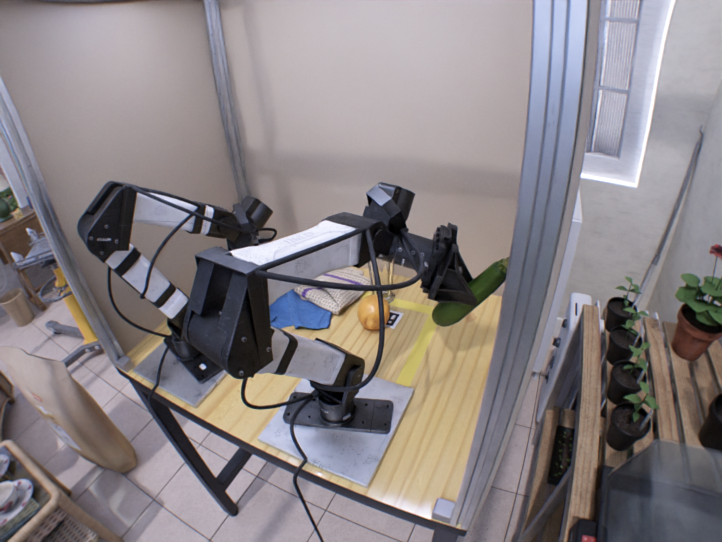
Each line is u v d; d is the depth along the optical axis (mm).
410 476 599
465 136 802
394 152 894
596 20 158
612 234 1627
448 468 605
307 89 895
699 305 784
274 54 876
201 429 1671
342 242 514
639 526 539
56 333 2257
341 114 896
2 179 2133
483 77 717
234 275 386
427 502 557
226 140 1051
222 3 846
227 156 1073
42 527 895
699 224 1200
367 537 1247
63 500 944
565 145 202
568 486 680
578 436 741
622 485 595
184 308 759
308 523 1300
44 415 1233
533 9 170
